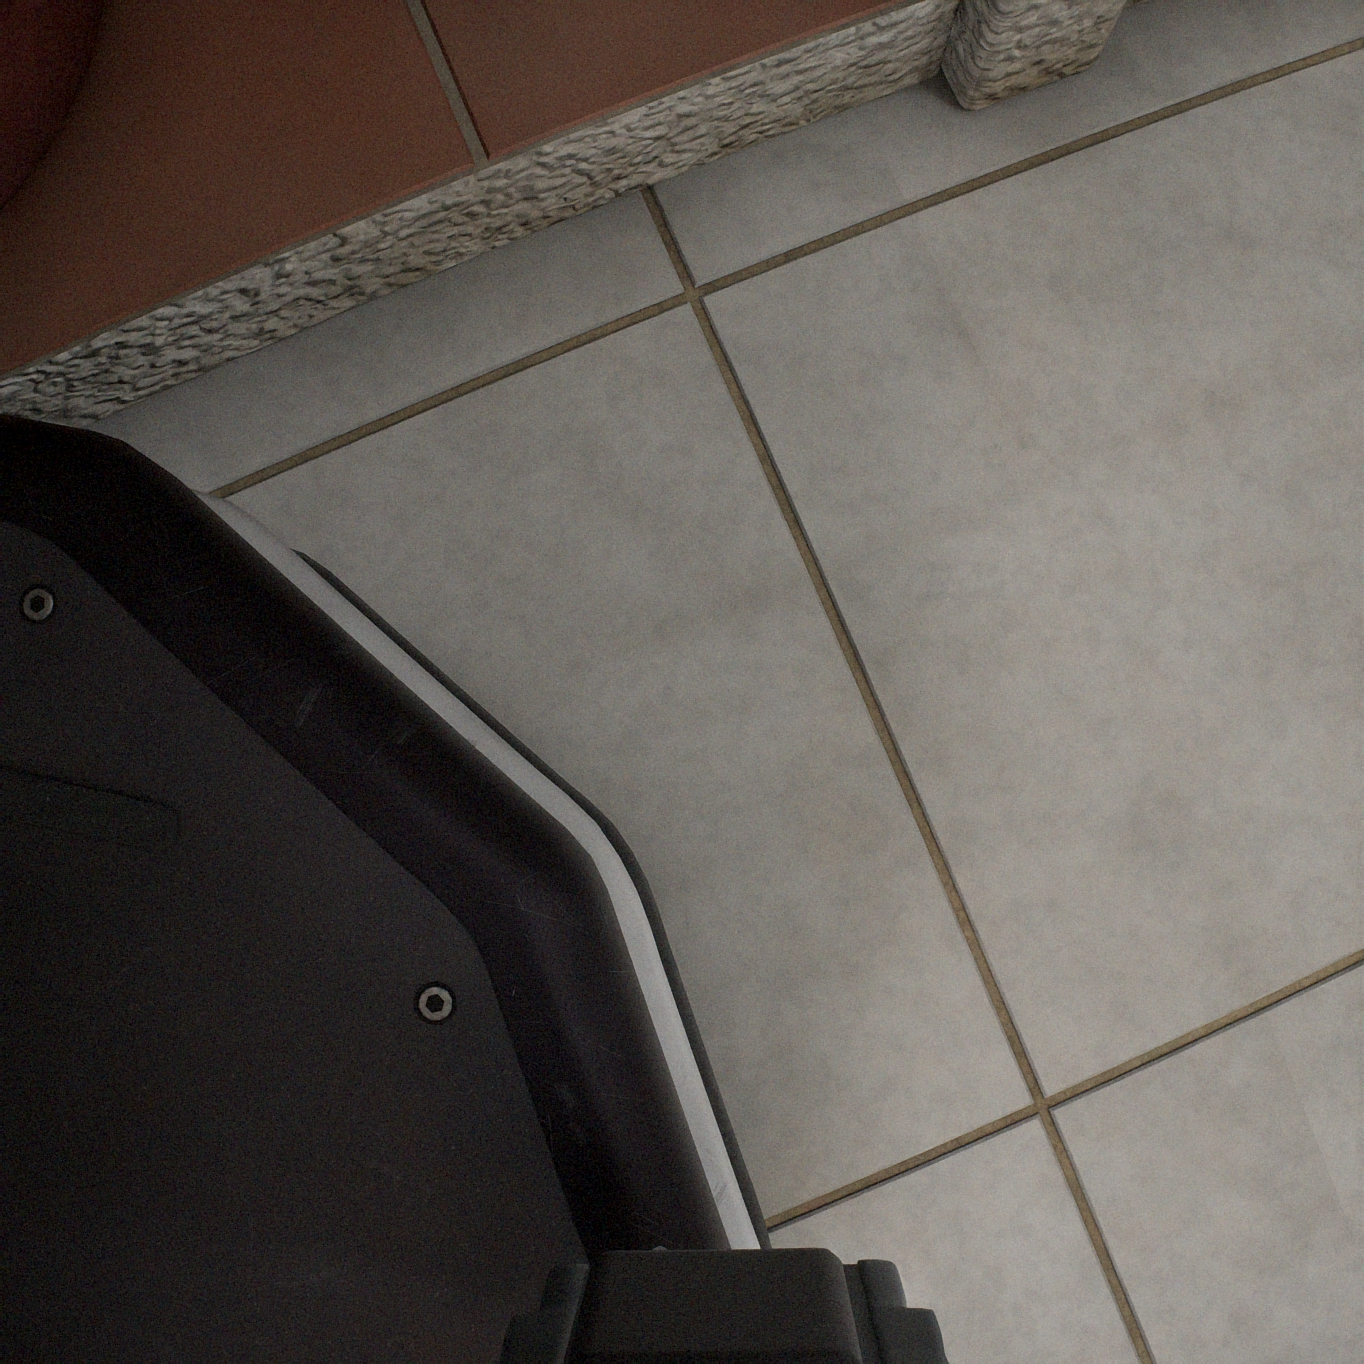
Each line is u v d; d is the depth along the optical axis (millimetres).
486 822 302
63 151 511
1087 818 554
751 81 524
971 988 548
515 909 297
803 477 568
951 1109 544
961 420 569
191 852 298
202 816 299
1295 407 568
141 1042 295
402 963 296
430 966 296
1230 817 553
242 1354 288
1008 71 550
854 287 575
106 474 311
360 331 576
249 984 296
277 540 395
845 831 555
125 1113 293
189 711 301
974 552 564
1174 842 552
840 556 565
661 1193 295
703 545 566
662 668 561
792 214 578
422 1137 292
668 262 577
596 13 512
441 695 388
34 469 309
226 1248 290
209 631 304
